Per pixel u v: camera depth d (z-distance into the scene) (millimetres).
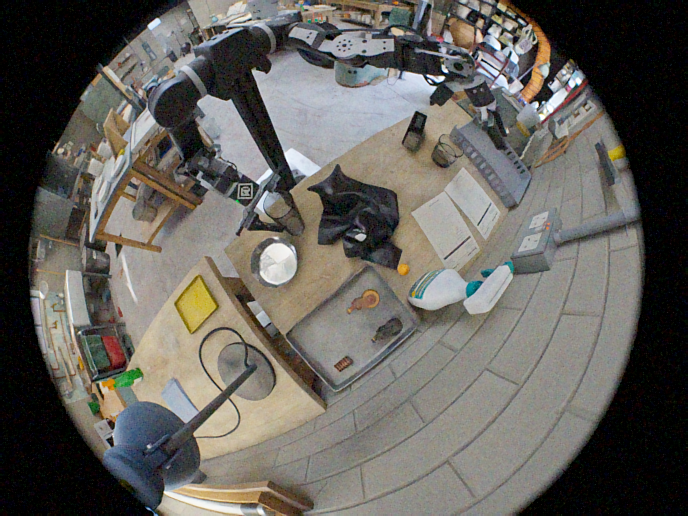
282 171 708
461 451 100
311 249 478
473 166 508
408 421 202
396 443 174
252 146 1443
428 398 219
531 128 561
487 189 499
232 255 478
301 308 463
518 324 183
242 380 287
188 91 184
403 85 1546
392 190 495
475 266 450
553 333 112
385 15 1859
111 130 357
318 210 489
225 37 131
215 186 234
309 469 196
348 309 442
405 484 99
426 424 175
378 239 451
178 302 392
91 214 521
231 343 384
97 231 554
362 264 474
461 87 208
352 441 228
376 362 414
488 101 188
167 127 211
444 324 365
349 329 453
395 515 58
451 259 473
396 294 466
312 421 360
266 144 531
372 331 452
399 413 231
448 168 505
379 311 458
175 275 1323
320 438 279
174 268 1329
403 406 241
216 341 385
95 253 1047
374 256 467
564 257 154
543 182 343
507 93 571
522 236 261
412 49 172
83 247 869
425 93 1536
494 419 105
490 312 264
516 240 339
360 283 465
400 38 161
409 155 508
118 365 849
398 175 500
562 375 64
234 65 206
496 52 781
